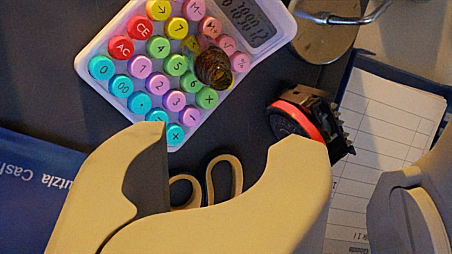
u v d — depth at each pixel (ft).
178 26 1.242
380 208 1.189
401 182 1.068
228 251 0.464
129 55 1.203
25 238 1.227
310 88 1.407
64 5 1.167
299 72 1.546
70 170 1.247
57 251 0.458
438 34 2.359
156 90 1.261
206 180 1.446
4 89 1.156
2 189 1.165
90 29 1.210
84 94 1.247
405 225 1.092
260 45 1.388
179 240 0.475
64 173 1.238
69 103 1.236
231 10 1.319
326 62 1.534
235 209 0.517
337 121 1.414
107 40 1.199
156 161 0.669
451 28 2.390
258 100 1.502
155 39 1.223
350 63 1.888
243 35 1.366
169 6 1.216
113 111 1.295
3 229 1.190
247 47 1.385
